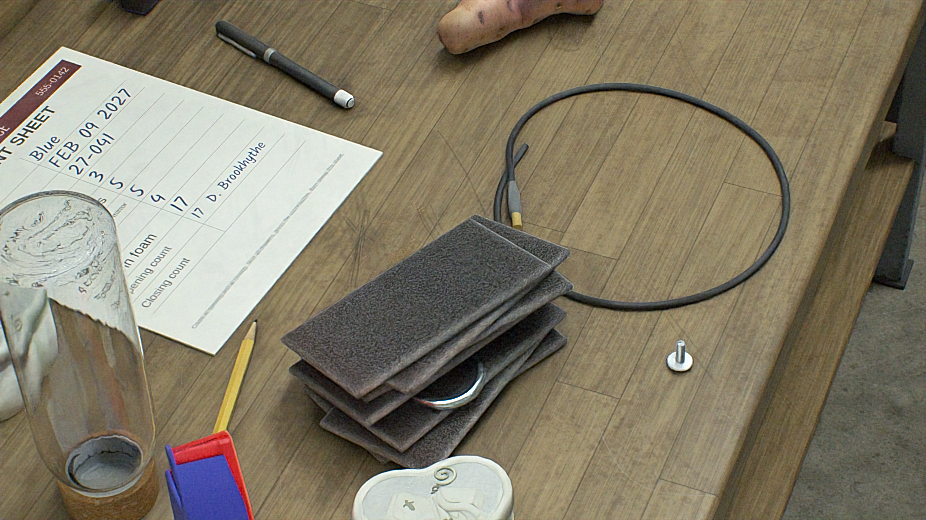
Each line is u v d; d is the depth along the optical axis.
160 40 1.440
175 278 1.252
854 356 2.432
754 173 1.314
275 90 1.394
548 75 1.397
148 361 1.202
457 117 1.366
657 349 1.197
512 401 1.169
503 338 1.177
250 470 1.136
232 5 1.470
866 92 1.373
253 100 1.386
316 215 1.292
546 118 1.362
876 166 2.363
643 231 1.275
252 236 1.279
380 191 1.311
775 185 1.304
